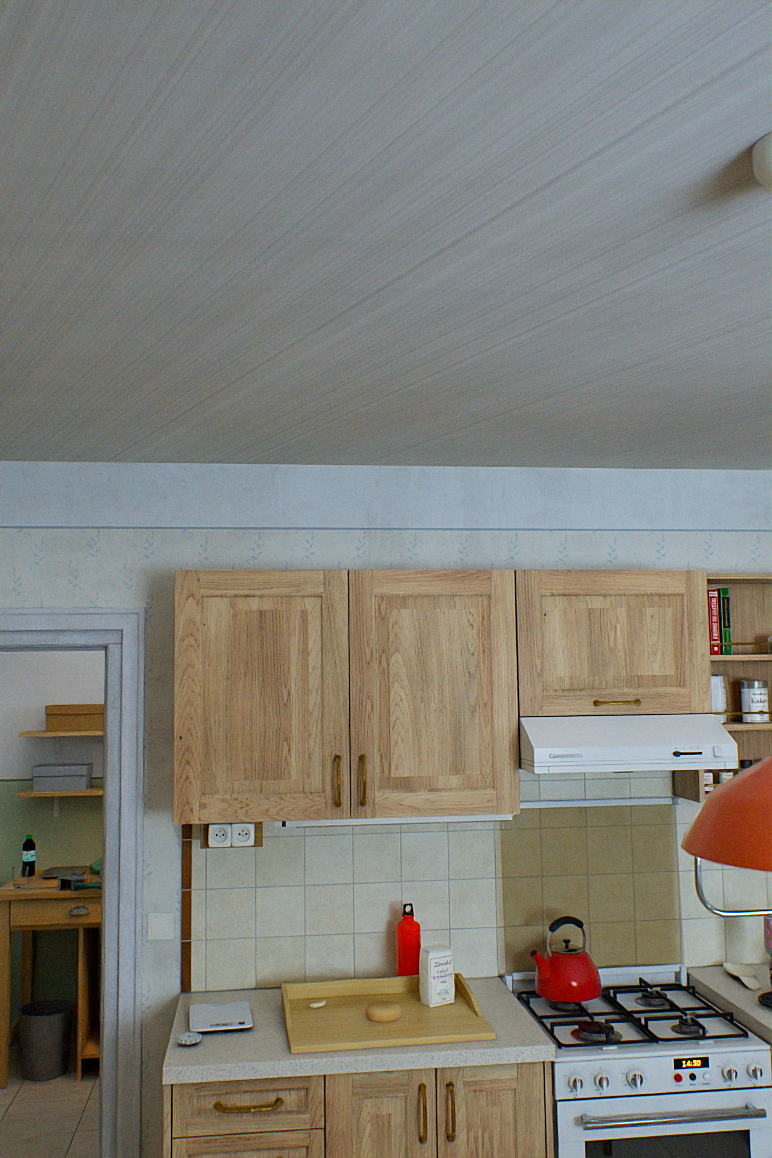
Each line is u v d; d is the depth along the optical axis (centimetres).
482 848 331.4
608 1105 268.6
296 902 322.6
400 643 301.2
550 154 138.8
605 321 204.6
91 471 328.8
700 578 314.4
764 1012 289.9
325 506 337.0
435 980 293.0
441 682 301.6
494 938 329.1
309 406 265.4
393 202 152.2
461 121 130.3
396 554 338.3
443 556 340.2
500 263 175.2
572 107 127.4
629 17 110.1
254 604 297.5
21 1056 485.6
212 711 293.0
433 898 328.0
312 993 302.3
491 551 342.3
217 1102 258.7
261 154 137.8
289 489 336.1
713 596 330.9
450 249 169.2
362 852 326.6
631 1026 292.2
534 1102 268.5
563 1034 286.5
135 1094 310.4
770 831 117.4
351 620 300.0
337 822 297.0
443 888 328.7
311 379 241.5
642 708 308.2
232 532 332.4
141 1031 313.2
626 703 303.0
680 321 205.2
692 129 132.9
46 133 131.8
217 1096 259.8
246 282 182.1
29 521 324.9
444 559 340.1
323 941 322.5
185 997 310.8
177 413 270.6
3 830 537.4
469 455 326.7
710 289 188.3
